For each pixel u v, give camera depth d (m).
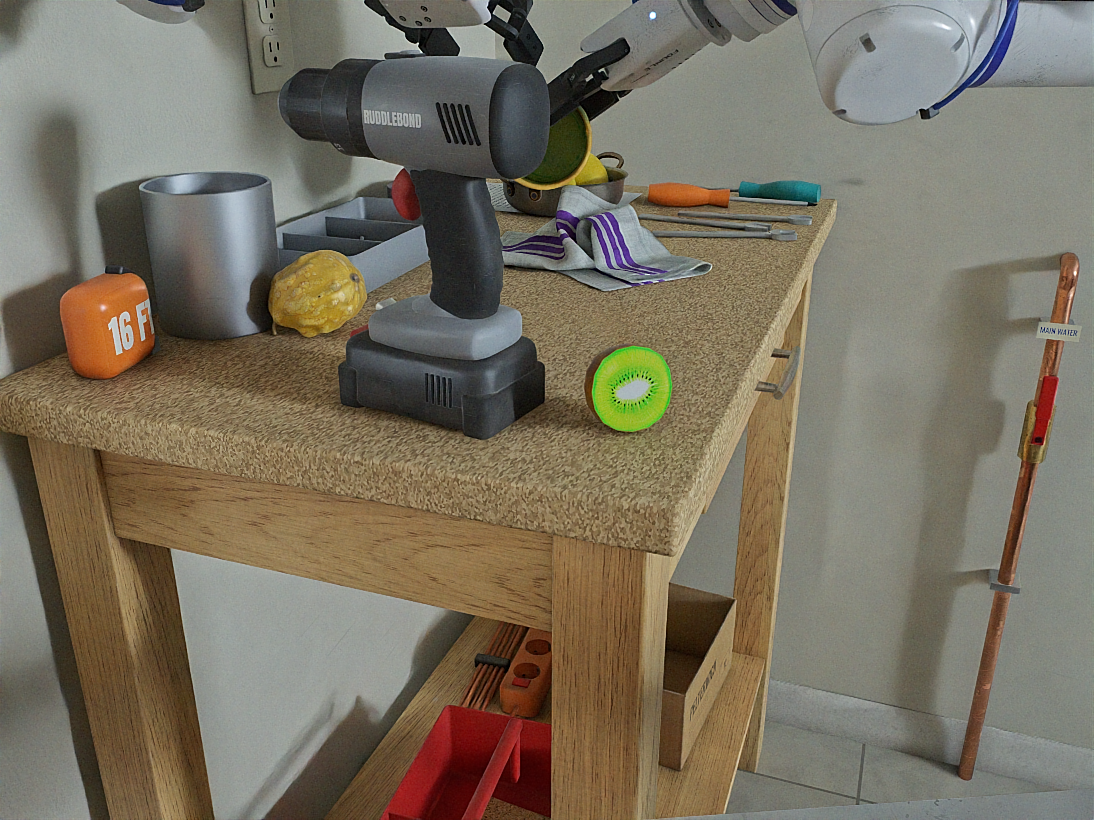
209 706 1.026
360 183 1.165
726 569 1.651
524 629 1.592
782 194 1.278
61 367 0.745
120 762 0.835
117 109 0.802
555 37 1.432
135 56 0.812
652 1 0.826
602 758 0.652
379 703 1.401
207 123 0.904
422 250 1.006
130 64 0.808
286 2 0.981
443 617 1.576
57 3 0.734
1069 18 0.688
